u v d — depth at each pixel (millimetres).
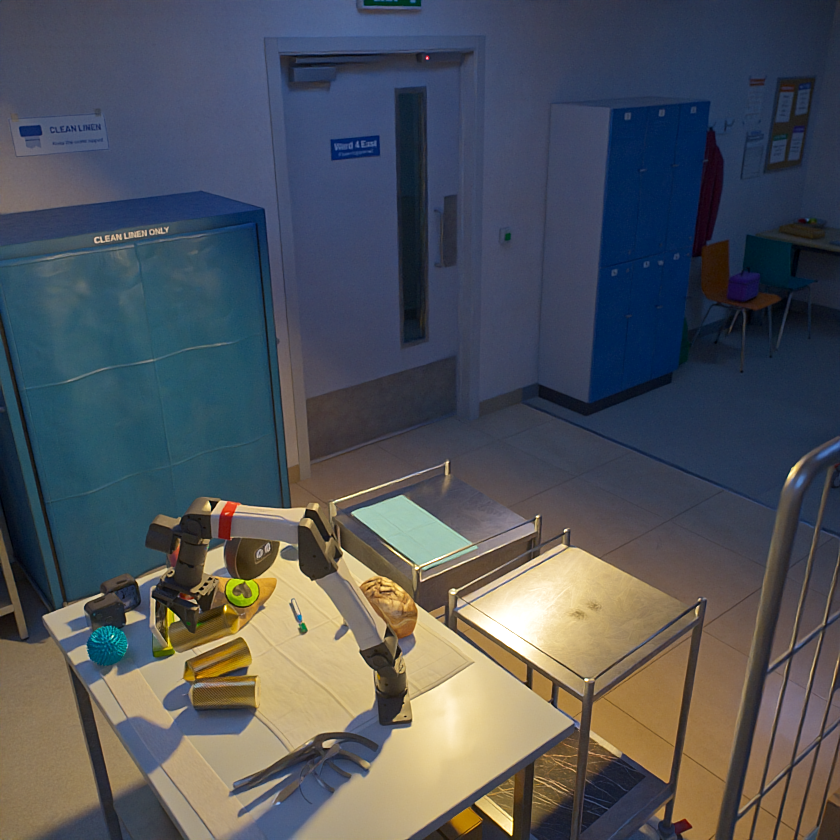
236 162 3760
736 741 1106
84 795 2684
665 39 5292
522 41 4570
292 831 1542
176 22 3406
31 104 3170
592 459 4784
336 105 4102
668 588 3671
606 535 4061
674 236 5239
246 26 3591
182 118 3545
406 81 4310
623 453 4850
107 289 2965
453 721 1787
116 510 3249
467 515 2550
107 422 3129
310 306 4382
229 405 3415
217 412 3406
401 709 1804
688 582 3711
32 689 3121
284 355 4252
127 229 2953
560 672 1923
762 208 6643
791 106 6414
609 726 2943
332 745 1683
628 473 4630
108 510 3220
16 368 2859
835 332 6779
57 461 3042
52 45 3151
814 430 5117
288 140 4000
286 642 2021
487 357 5199
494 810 2311
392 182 4457
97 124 3338
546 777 2410
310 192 4166
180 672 1928
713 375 5943
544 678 3164
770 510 4265
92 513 3178
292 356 4275
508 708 1821
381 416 4941
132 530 3335
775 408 5418
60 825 2582
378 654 1779
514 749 1716
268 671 1929
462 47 4324
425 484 2727
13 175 3209
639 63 5212
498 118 4638
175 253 3087
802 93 6450
